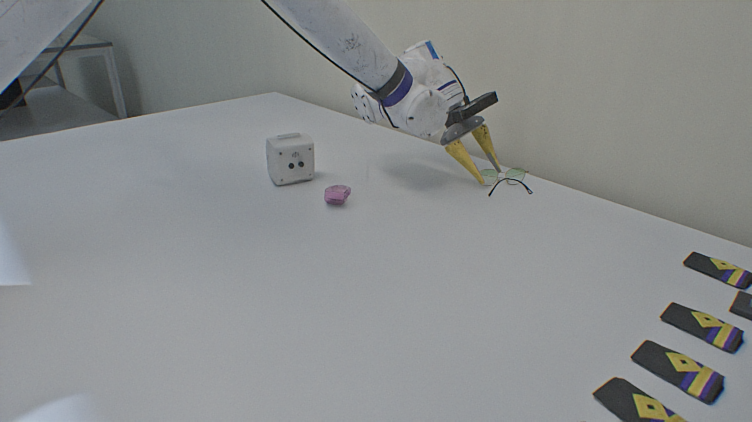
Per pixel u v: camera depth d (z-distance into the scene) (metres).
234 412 0.516
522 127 1.197
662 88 0.935
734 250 0.838
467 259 0.803
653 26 0.911
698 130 0.912
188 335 0.626
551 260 0.803
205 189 1.049
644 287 0.734
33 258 0.787
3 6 0.643
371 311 0.676
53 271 0.754
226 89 2.323
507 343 0.620
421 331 0.639
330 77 1.698
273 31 1.867
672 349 0.610
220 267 0.772
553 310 0.682
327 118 1.574
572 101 1.080
